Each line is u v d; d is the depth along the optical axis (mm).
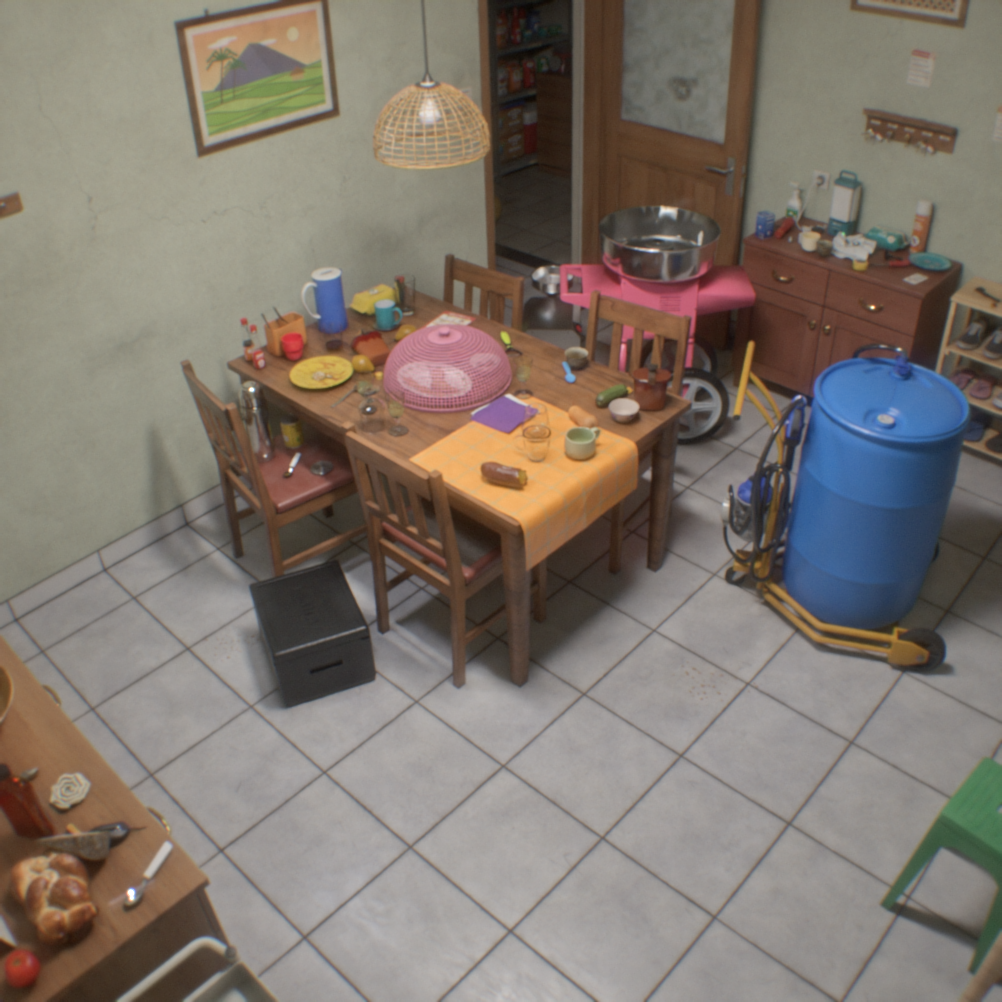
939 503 2998
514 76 7176
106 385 3481
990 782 2324
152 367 3603
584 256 5627
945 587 3581
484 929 2525
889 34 3913
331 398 3372
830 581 3202
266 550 3870
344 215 4019
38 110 2899
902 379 3117
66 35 2867
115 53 3012
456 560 2946
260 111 3507
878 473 2906
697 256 3855
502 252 6309
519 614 3040
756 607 3533
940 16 3722
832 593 3224
